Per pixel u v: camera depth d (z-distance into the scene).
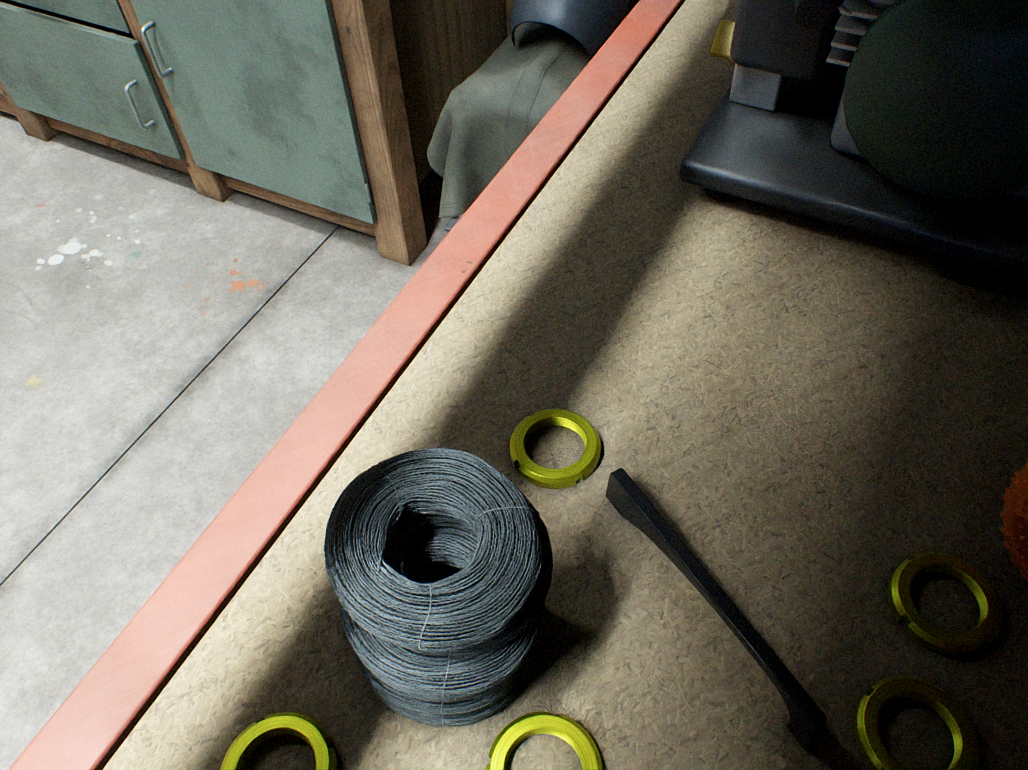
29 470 1.730
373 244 2.119
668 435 0.557
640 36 0.862
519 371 0.596
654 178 0.723
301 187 2.001
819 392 0.575
